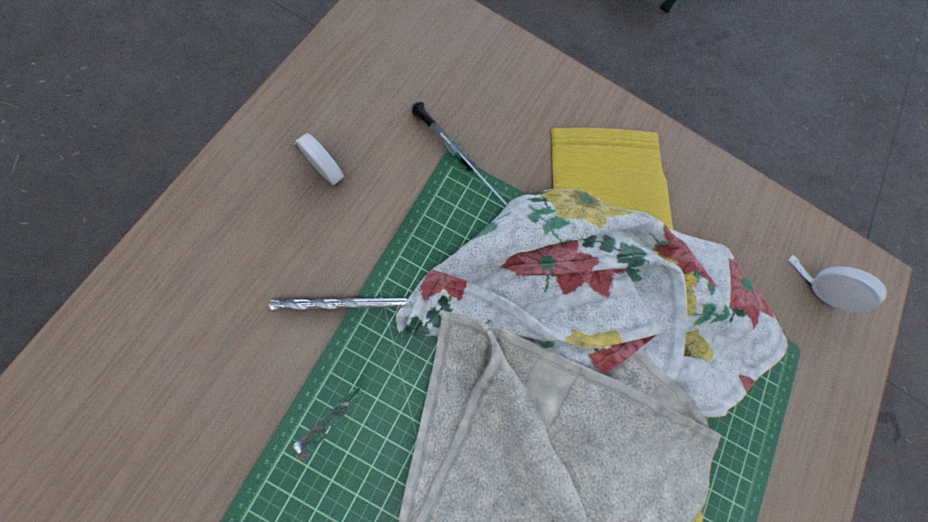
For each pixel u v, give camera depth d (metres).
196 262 0.309
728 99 1.461
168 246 0.310
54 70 1.211
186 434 0.280
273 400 0.291
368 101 0.359
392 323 0.311
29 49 1.219
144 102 1.216
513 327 0.293
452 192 0.344
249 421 0.286
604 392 0.267
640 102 0.391
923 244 1.399
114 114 1.197
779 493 0.313
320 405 0.291
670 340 0.282
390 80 0.367
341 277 0.318
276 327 0.304
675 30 1.516
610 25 1.486
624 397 0.265
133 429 0.277
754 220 0.372
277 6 1.351
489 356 0.295
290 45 1.319
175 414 0.282
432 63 0.376
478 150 0.359
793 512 0.310
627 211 0.304
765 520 0.307
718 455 0.313
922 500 1.170
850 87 1.546
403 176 0.345
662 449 0.277
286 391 0.293
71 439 0.271
